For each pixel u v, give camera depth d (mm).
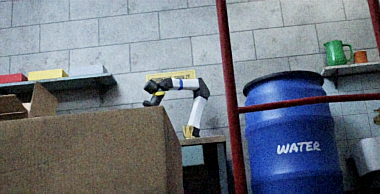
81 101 2995
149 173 848
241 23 3070
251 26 3059
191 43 3055
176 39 3071
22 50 3131
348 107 2849
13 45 3147
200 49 3038
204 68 2999
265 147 2377
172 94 2964
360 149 2453
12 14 3216
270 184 2318
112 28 3128
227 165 2810
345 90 2881
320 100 977
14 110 2433
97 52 3086
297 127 2331
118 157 861
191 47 3047
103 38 3112
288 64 2965
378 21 1039
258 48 3011
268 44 3014
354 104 2852
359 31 2994
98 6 3184
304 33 3018
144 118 878
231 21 3079
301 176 2253
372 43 2964
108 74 2851
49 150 873
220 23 1068
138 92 2985
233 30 3060
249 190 2758
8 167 870
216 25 3079
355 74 2914
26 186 857
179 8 3135
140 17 3137
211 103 2928
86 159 864
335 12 3044
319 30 3016
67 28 3153
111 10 3168
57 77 2878
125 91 2993
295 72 2426
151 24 3116
